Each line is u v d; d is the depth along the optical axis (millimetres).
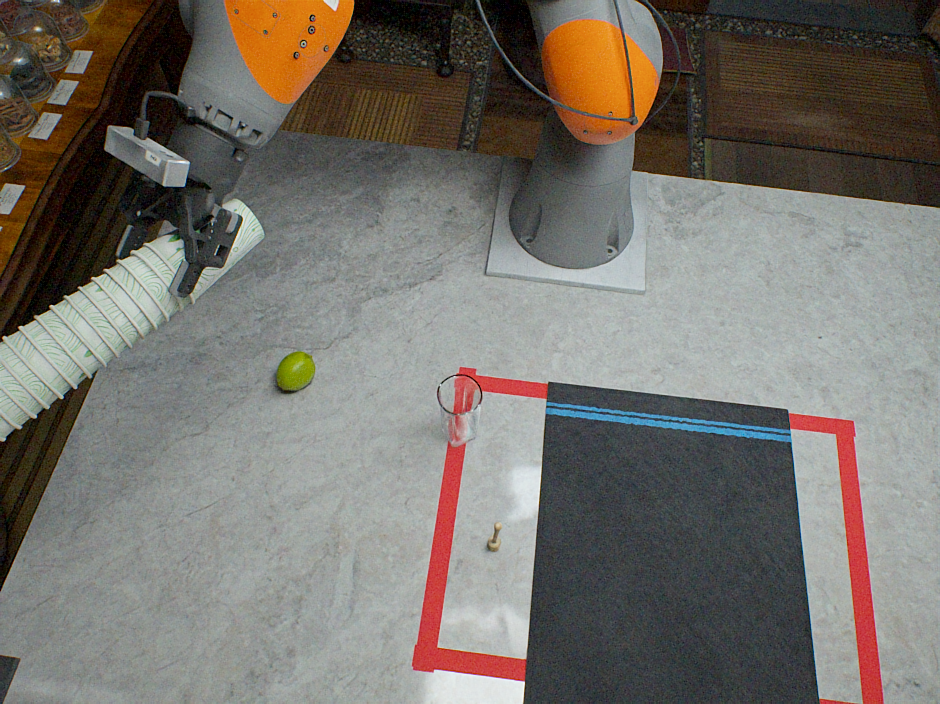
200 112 705
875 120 2730
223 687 1020
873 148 2659
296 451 1193
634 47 999
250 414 1223
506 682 1031
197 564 1101
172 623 1059
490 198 1466
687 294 1363
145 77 1886
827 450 1216
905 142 2678
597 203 1261
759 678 1038
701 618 1076
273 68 701
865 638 1071
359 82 2763
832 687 1038
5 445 2018
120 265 753
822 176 2592
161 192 749
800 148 2655
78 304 723
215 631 1055
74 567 1094
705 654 1052
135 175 774
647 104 1061
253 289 1346
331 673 1032
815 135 2684
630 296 1358
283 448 1195
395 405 1238
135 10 1761
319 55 727
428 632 1061
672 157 2613
